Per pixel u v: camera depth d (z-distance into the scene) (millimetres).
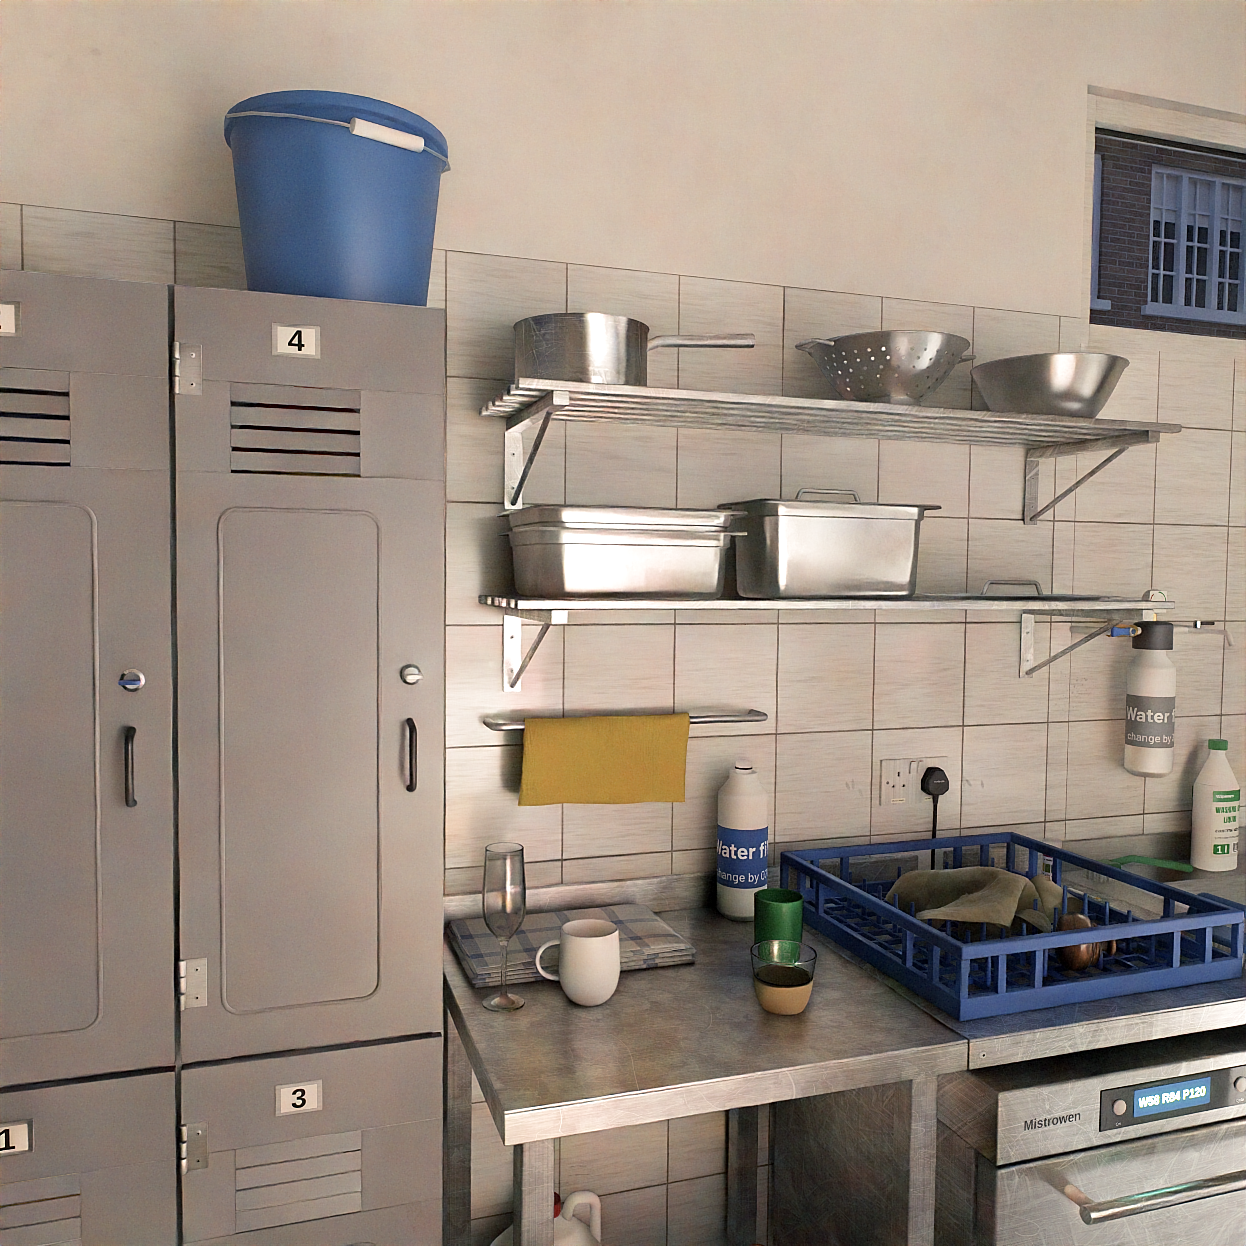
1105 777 2133
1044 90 2009
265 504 1174
